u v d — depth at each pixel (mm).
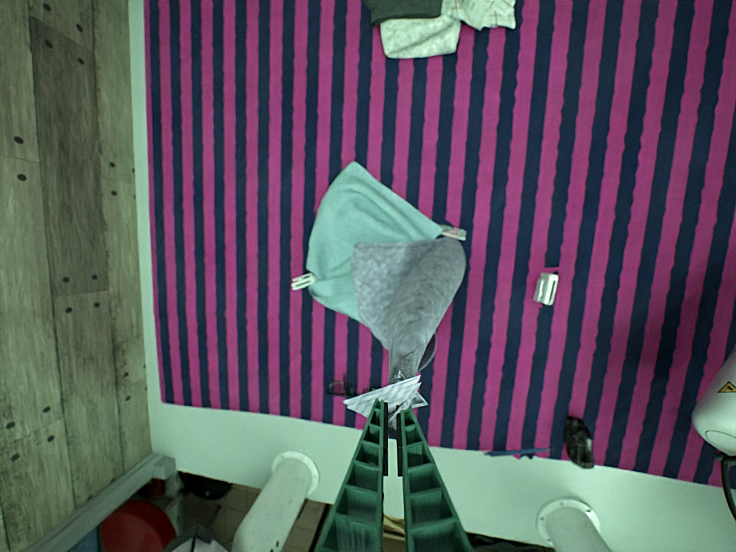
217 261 650
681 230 484
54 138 510
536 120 504
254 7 568
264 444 689
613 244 505
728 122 454
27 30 460
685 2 445
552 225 520
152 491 1689
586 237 512
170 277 678
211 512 1835
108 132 600
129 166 650
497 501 602
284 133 588
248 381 674
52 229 518
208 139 619
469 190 538
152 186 658
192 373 700
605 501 562
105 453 636
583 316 528
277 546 496
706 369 502
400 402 133
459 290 563
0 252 451
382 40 516
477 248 548
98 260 600
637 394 527
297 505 581
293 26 559
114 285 636
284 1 556
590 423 549
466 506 616
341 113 562
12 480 480
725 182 465
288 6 556
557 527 543
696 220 478
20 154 466
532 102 501
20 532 492
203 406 706
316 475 661
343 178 550
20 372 485
